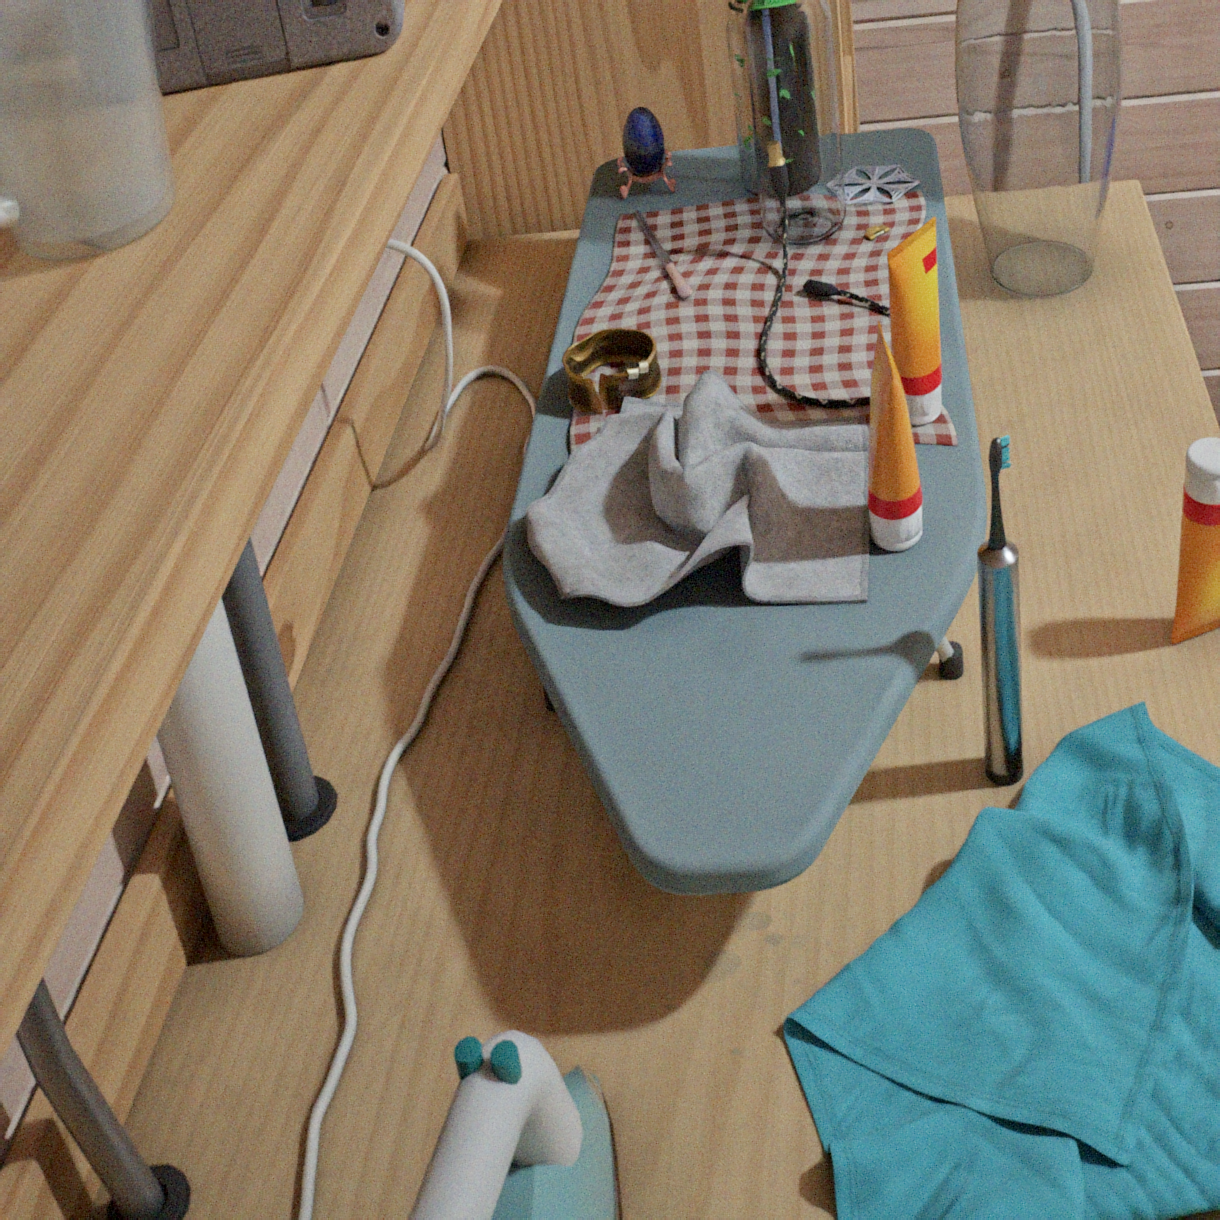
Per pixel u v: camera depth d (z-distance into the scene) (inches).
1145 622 41.15
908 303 41.18
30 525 16.31
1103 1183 29.13
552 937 35.25
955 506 40.00
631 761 34.23
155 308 19.77
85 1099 29.16
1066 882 34.11
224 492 16.79
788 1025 32.64
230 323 19.25
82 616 15.01
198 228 21.46
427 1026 33.75
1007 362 51.49
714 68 60.32
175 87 25.43
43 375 18.74
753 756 33.96
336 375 49.08
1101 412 48.73
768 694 35.40
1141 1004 32.15
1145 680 39.51
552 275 59.51
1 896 12.42
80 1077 29.06
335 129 23.65
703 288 50.10
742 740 34.37
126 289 20.27
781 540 39.42
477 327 57.04
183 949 35.55
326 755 40.57
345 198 21.71
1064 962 32.98
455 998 34.24
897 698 35.17
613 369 46.85
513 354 55.28
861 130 85.68
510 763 39.64
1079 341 52.01
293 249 20.65
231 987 35.12
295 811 38.56
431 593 45.31
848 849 36.30
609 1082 32.21
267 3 25.17
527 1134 26.85
